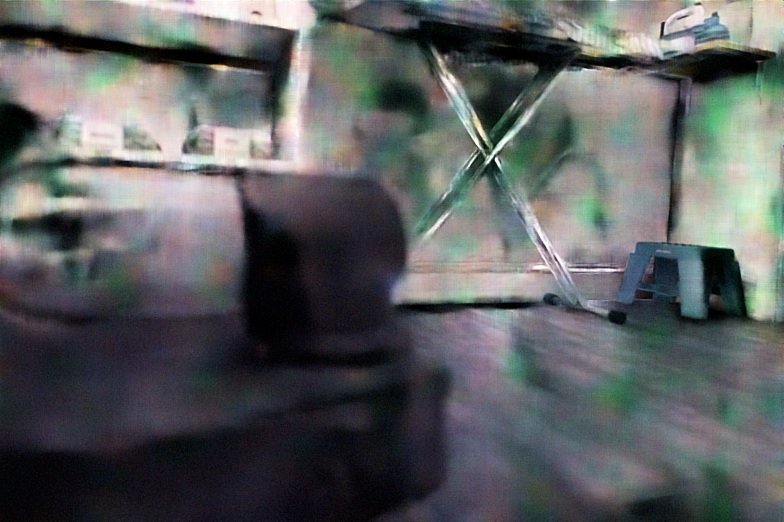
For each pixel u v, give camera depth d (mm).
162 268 476
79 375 479
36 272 443
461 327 1591
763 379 1192
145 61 1574
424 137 1898
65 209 446
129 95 1568
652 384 1123
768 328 1781
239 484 400
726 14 2083
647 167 2254
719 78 2108
